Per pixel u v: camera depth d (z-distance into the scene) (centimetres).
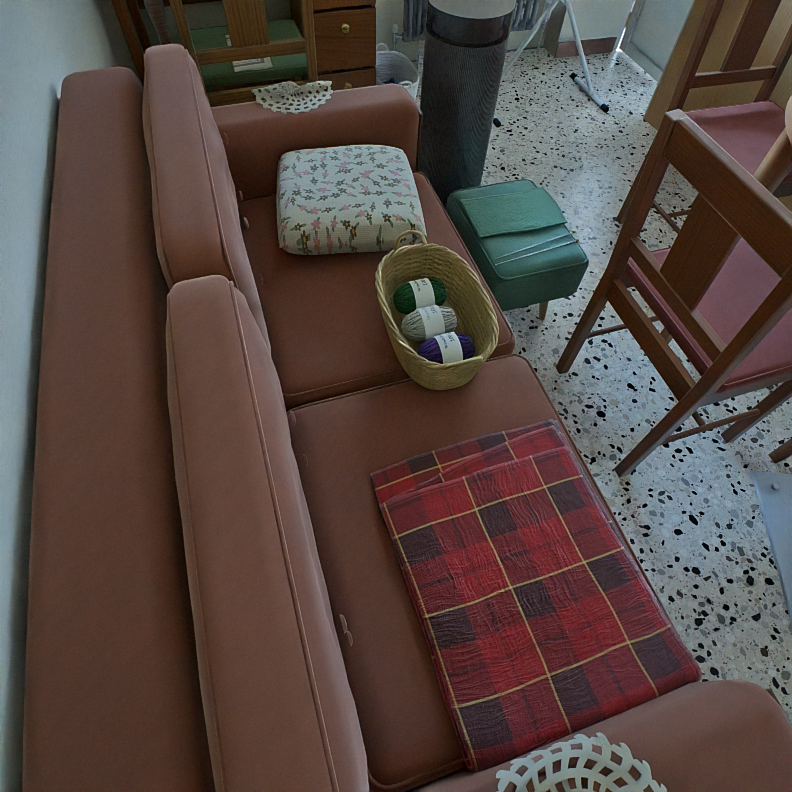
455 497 90.4
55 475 56.2
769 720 62.3
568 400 159.5
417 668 78.9
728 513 141.5
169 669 47.1
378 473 93.7
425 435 100.7
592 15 266.6
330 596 85.4
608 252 196.4
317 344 111.9
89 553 51.9
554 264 147.9
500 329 117.2
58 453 57.6
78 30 133.6
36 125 89.0
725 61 158.7
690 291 102.7
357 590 85.0
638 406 159.3
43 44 102.6
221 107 130.9
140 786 41.9
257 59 169.9
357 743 48.7
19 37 90.2
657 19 259.4
